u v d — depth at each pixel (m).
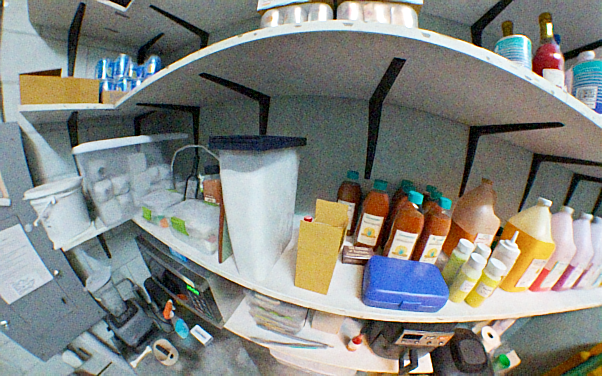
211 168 0.528
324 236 0.284
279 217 0.380
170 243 0.414
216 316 0.483
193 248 0.417
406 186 0.416
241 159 0.517
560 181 0.239
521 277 0.196
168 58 0.635
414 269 0.316
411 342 0.335
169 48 0.560
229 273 0.358
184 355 0.533
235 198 0.281
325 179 0.620
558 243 0.141
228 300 0.563
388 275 0.306
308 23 0.154
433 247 0.347
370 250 0.443
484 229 0.310
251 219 0.287
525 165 0.319
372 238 0.456
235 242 0.320
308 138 0.590
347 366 0.415
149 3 0.228
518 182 0.350
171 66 0.230
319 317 0.573
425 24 0.311
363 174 0.574
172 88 0.339
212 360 0.560
